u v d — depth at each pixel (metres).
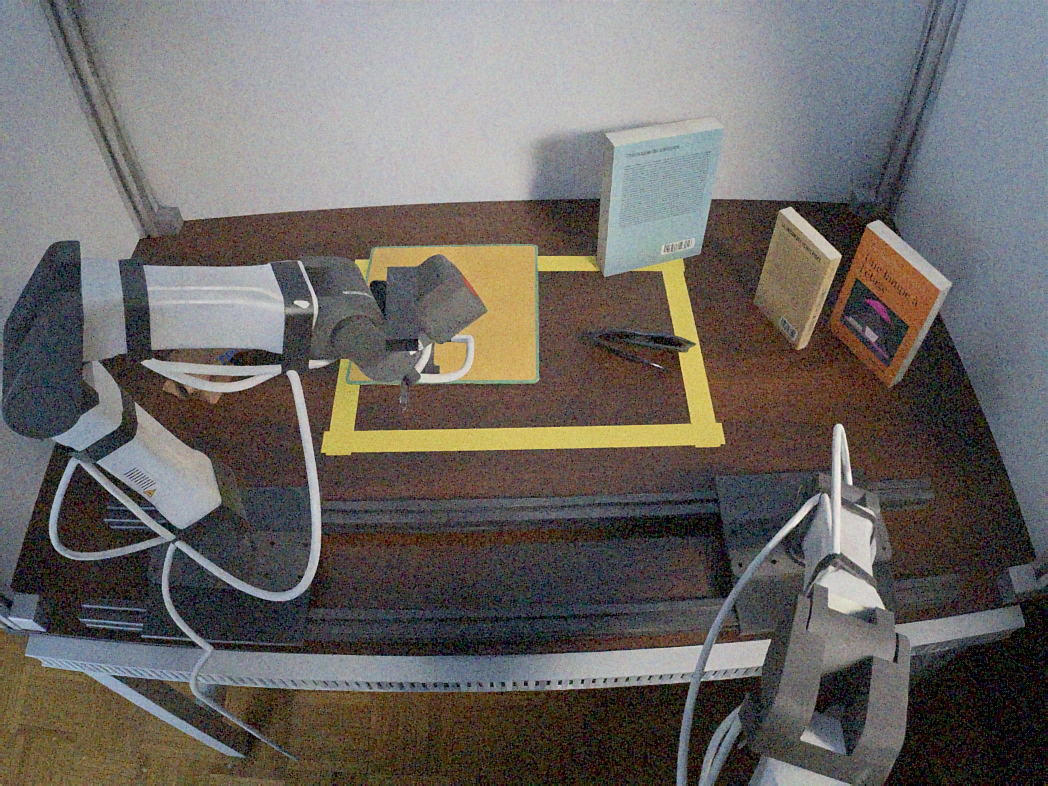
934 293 0.847
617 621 0.777
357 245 1.190
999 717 1.405
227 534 0.710
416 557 0.861
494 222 1.215
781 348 1.041
